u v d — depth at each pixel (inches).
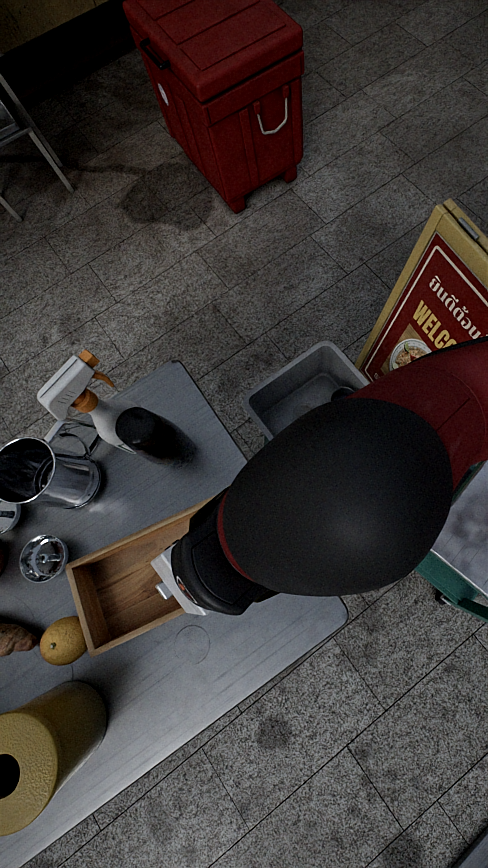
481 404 7.75
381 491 4.79
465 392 7.57
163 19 48.99
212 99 48.56
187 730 20.39
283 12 48.36
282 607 21.71
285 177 66.51
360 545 4.91
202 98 47.50
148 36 49.53
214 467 24.07
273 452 6.00
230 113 50.92
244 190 62.55
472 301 29.36
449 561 25.50
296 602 21.73
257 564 6.49
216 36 47.57
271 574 6.38
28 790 16.05
